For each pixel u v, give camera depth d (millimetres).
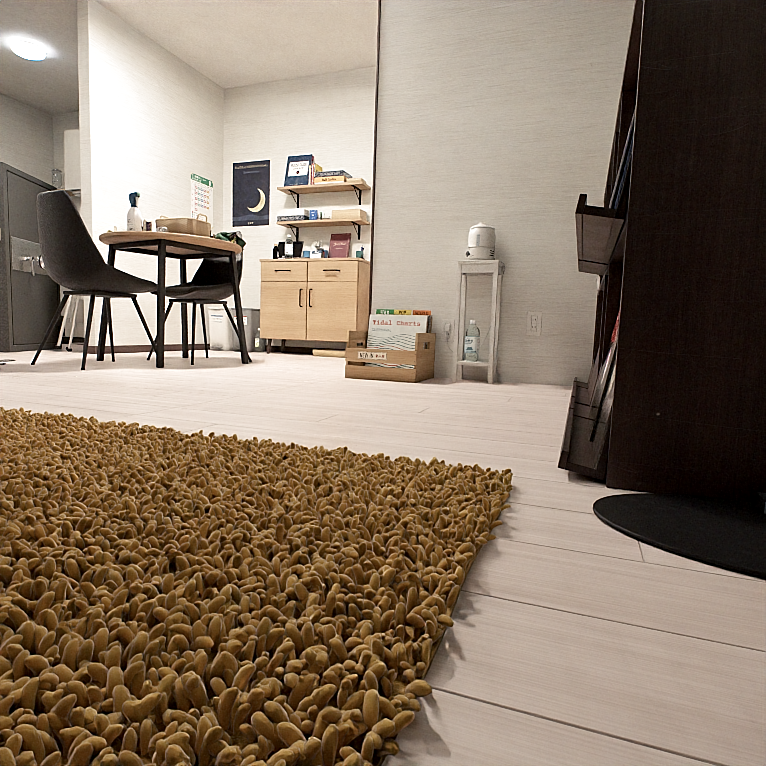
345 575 486
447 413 1614
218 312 4762
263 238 4881
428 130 2730
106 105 3734
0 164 3504
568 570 566
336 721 312
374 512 638
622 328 850
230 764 279
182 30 3929
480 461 1030
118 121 3838
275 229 4829
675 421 835
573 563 584
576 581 541
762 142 764
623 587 531
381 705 328
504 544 630
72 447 962
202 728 296
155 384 2100
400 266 2847
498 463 1019
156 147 4189
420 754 313
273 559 522
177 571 498
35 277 3913
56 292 4201
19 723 299
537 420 1540
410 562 543
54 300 4175
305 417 1459
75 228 2547
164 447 927
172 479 778
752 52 758
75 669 358
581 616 474
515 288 2648
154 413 1441
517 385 2550
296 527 607
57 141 5655
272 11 3654
